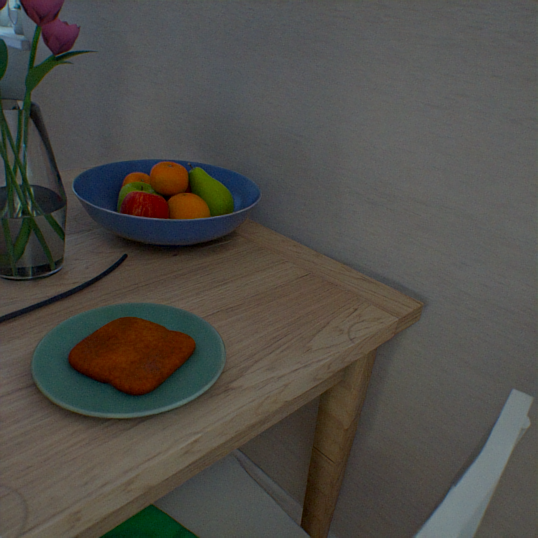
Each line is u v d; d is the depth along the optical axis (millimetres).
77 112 1396
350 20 734
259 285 737
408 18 673
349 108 775
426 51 668
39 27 544
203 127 1033
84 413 460
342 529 1065
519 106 607
